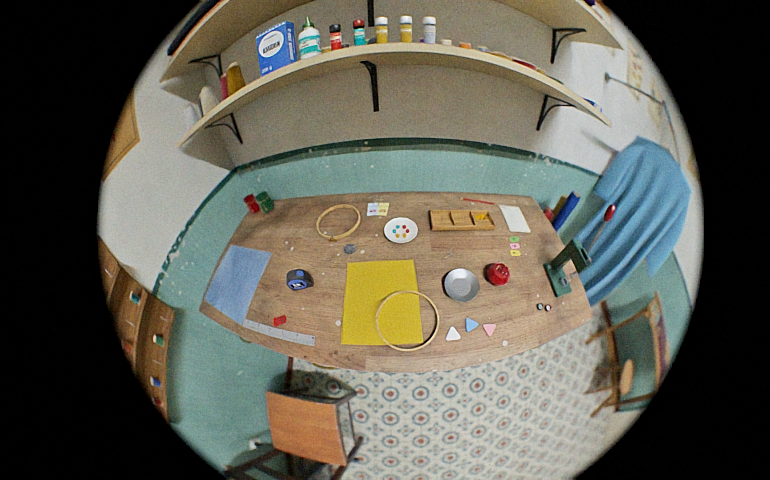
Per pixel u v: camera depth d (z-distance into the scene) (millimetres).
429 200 692
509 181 679
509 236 558
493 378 807
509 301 401
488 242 544
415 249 534
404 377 883
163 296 154
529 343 311
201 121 189
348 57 197
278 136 510
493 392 731
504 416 570
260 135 489
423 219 620
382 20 162
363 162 633
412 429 606
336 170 654
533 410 525
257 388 459
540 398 579
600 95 237
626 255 364
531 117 445
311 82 382
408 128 534
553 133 468
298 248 539
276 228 606
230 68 150
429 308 409
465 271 461
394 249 536
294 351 317
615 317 662
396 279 465
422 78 400
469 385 803
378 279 466
